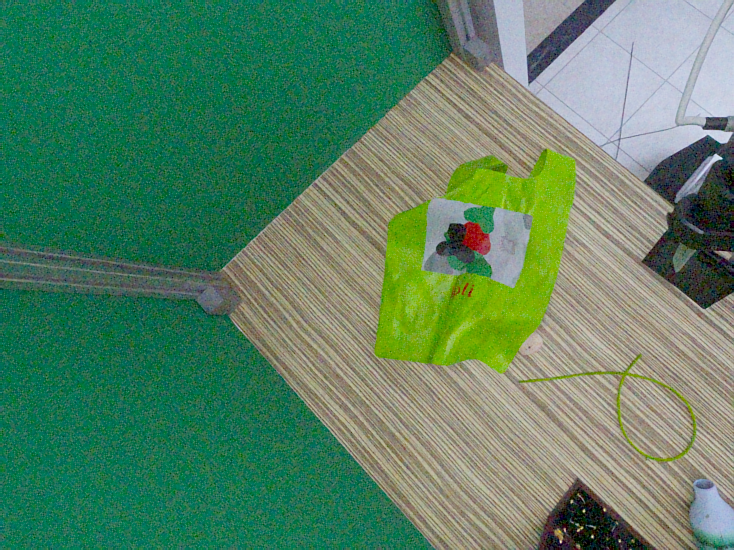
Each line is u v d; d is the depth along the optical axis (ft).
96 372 1.079
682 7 4.844
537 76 4.707
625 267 1.741
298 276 1.786
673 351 1.662
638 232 1.772
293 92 1.455
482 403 1.646
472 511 1.564
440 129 1.911
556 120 1.898
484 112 1.921
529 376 1.662
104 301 1.299
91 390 1.029
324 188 1.870
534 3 4.932
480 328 1.561
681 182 3.801
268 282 1.786
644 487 1.560
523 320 1.587
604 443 1.598
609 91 4.645
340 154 1.883
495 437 1.617
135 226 1.341
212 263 1.732
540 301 1.648
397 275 1.698
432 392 1.662
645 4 4.872
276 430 1.416
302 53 1.376
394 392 1.668
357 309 1.746
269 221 1.826
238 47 1.200
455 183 1.762
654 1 4.876
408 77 1.876
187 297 1.621
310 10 1.292
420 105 1.941
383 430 1.638
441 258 1.760
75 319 1.162
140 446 1.008
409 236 1.699
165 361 1.290
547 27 4.854
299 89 1.466
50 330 1.076
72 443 0.898
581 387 1.645
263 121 1.443
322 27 1.366
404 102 1.948
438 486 1.587
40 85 0.919
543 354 1.678
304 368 1.702
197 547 0.919
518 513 1.557
